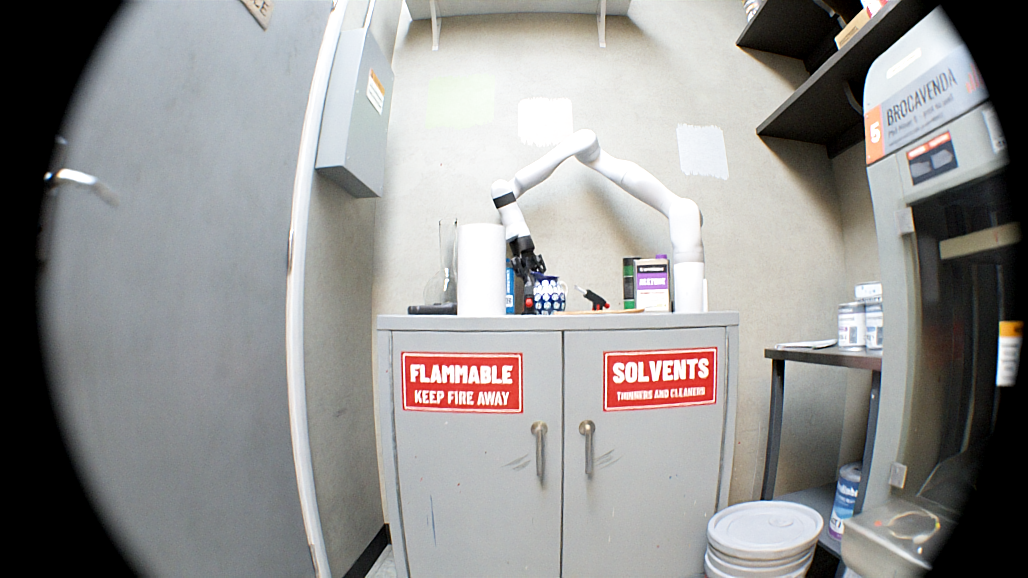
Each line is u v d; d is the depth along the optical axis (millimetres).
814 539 726
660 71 1654
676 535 1047
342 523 1129
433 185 1615
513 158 1621
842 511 843
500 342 1103
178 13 445
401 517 1053
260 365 829
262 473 772
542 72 1655
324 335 1167
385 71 1341
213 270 674
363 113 1187
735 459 1506
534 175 1462
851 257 1524
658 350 1097
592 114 1636
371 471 1441
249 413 764
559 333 1104
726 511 985
